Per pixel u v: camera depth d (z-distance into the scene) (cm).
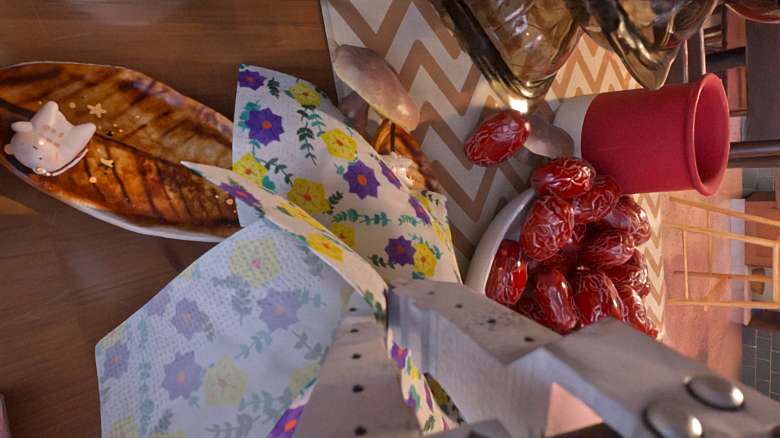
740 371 377.5
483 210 30.7
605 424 6.0
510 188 32.5
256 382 13.5
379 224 18.6
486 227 31.0
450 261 20.1
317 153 18.1
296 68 21.4
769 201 305.1
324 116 19.0
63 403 16.2
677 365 6.1
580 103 34.3
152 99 17.1
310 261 14.7
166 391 14.5
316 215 18.8
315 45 22.0
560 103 36.3
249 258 14.3
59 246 15.9
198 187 18.4
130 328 16.0
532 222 26.6
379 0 24.1
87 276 16.5
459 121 28.7
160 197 17.5
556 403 6.7
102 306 16.8
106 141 16.3
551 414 6.7
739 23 166.3
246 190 12.5
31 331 15.5
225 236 18.8
